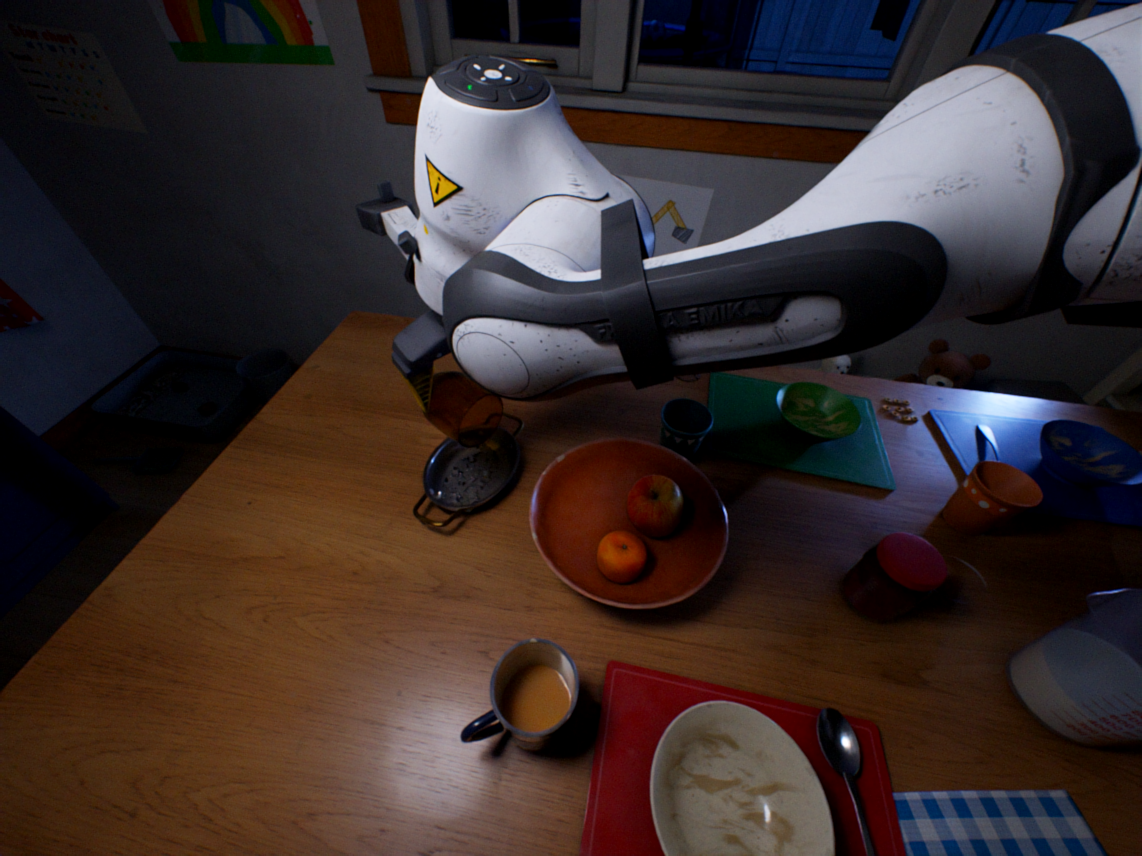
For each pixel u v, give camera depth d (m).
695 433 0.726
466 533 0.638
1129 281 0.181
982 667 0.543
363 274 1.511
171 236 1.534
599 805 0.439
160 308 1.781
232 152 1.296
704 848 0.411
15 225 1.445
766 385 0.865
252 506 0.656
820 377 0.896
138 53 1.159
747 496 0.697
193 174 1.364
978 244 0.181
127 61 1.177
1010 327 1.279
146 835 0.420
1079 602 0.602
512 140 0.273
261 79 1.152
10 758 0.455
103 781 0.445
